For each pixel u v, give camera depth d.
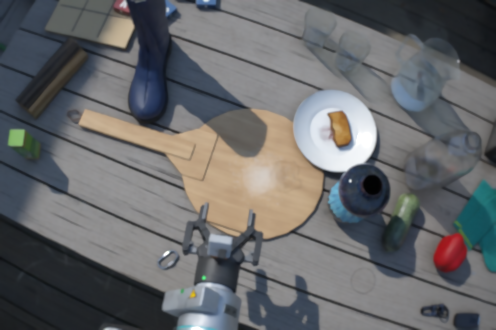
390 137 1.085
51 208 1.037
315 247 1.016
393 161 1.069
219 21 1.167
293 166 1.057
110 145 1.078
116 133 1.071
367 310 0.976
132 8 0.873
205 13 1.174
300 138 1.065
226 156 1.063
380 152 1.075
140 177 1.058
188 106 1.104
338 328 0.966
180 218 1.033
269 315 0.976
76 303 1.681
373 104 1.108
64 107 1.103
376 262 1.009
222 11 1.184
